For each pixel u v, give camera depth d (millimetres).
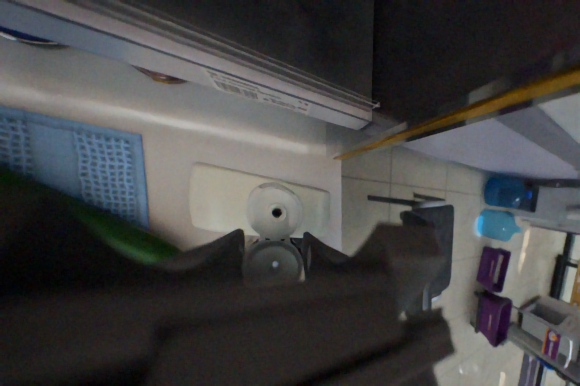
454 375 2434
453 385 2462
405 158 1445
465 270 2176
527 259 3211
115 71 218
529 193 1796
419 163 1531
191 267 52
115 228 216
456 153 1351
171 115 247
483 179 2082
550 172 1681
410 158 1472
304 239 125
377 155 1308
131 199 238
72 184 213
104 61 213
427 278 56
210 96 264
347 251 1298
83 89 209
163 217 258
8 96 187
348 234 1282
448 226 1198
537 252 3432
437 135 989
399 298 58
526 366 4212
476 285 2376
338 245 407
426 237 52
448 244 1246
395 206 1466
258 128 299
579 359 2655
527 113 593
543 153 1105
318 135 350
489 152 1219
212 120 269
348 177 1217
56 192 196
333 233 396
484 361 2894
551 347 1911
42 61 194
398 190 1457
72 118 208
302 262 125
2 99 185
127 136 229
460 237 2016
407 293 58
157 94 238
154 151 244
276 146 316
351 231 1291
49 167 204
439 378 2240
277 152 319
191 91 254
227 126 279
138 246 226
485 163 1600
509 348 3424
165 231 261
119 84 221
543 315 3454
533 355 2768
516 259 2949
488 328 2175
